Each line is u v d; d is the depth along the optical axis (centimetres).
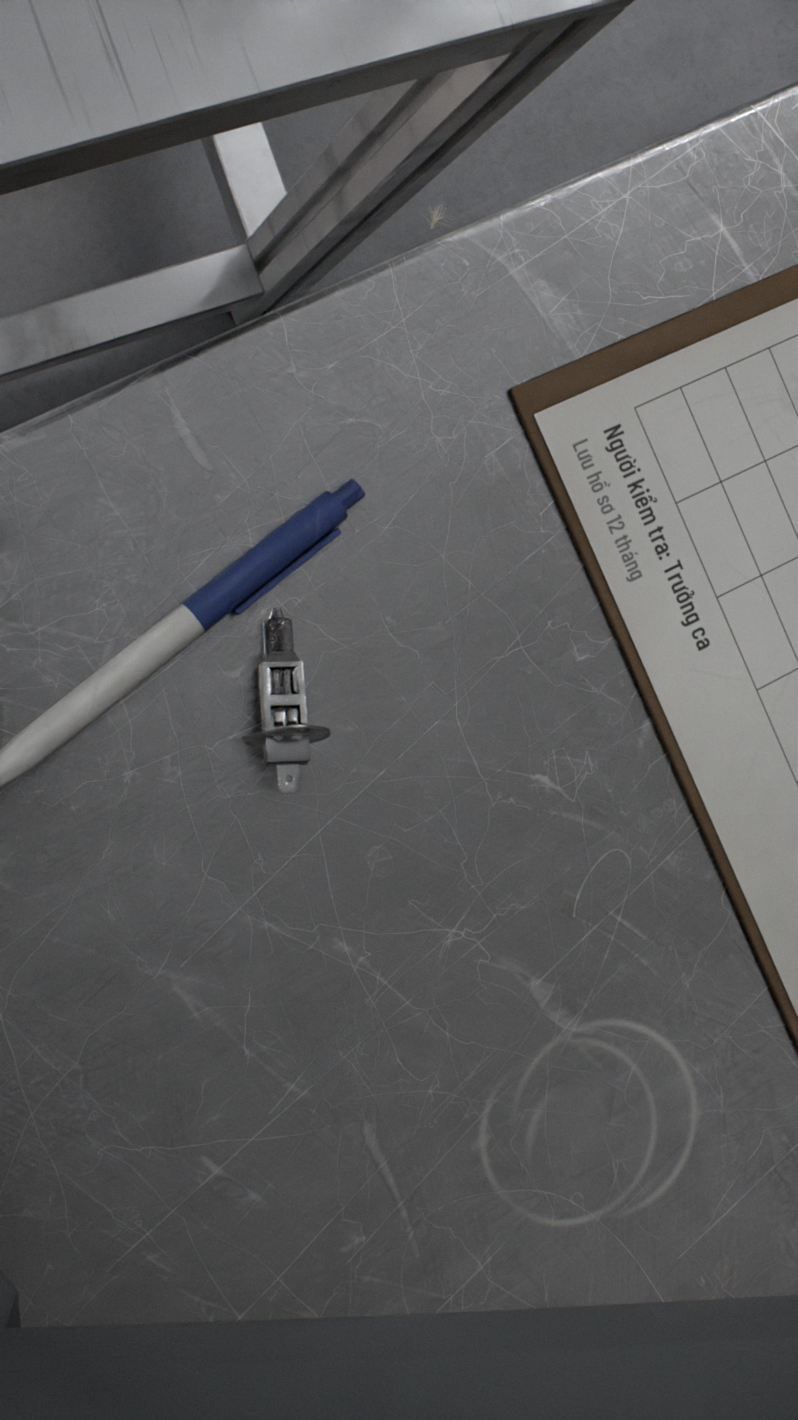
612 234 59.2
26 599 52.4
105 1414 9.8
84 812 52.6
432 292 57.0
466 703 56.7
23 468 52.5
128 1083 52.6
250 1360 10.2
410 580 56.3
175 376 54.2
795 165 61.6
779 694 59.9
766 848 59.4
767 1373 10.2
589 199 59.0
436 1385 10.1
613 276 59.1
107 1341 10.5
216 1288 53.1
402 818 55.8
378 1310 54.7
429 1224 55.4
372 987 55.2
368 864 55.3
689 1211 58.2
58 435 52.9
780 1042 59.6
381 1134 55.0
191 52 68.8
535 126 150.5
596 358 58.4
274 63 69.8
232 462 54.6
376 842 55.5
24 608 52.3
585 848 57.7
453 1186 55.7
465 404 57.2
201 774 53.8
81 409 53.2
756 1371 10.2
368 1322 10.7
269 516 54.9
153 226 139.4
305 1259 54.0
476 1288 55.7
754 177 61.0
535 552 57.7
